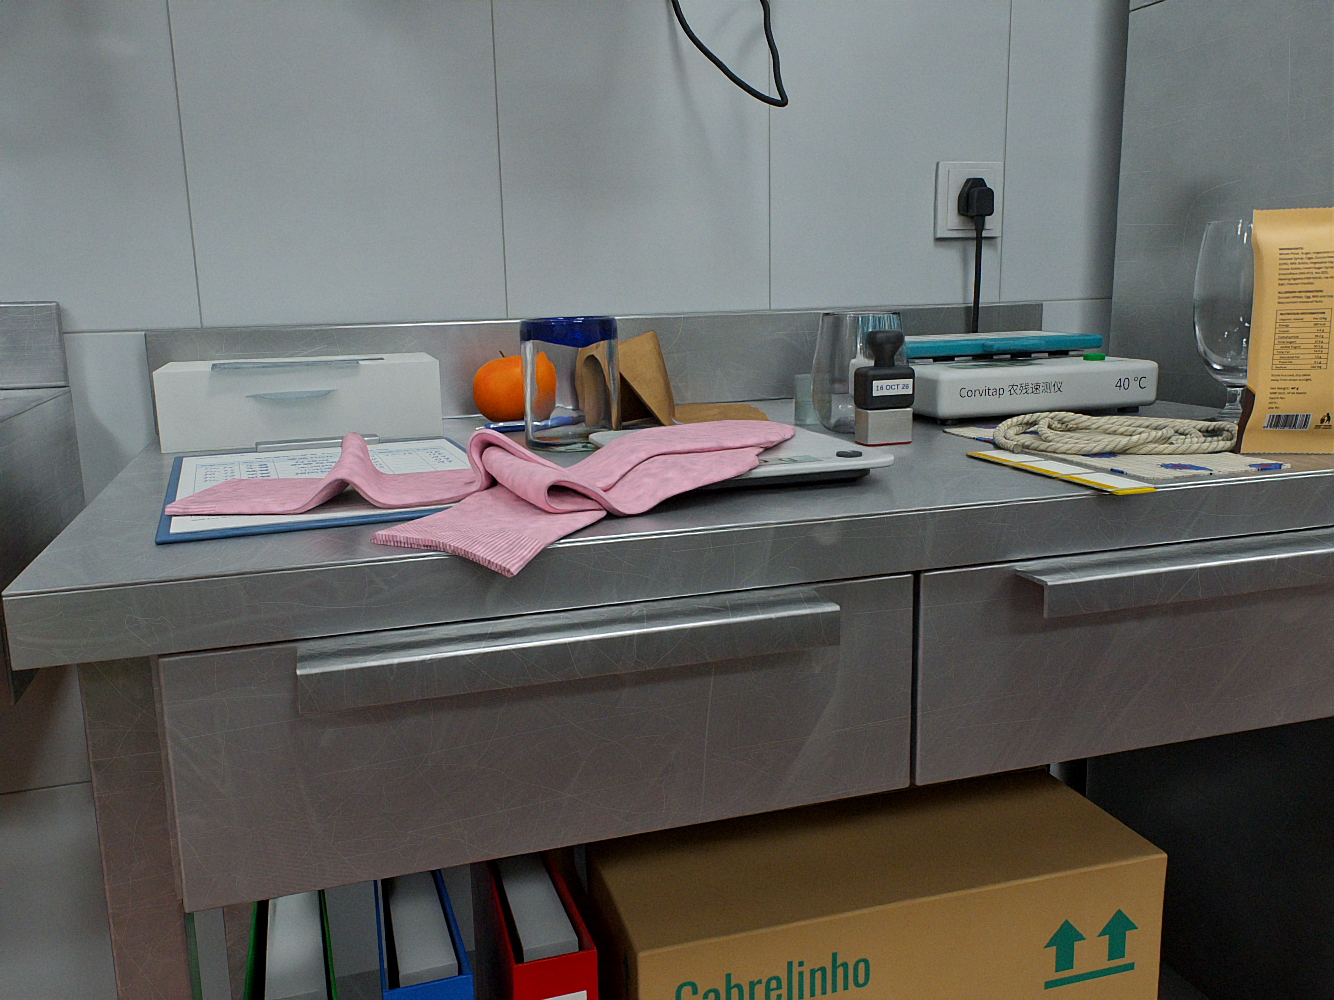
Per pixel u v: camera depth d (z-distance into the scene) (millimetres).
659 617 633
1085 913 847
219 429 979
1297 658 805
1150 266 1265
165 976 625
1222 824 1229
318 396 999
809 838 890
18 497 855
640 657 615
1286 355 808
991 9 1287
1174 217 1225
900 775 721
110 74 1037
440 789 630
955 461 839
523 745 640
